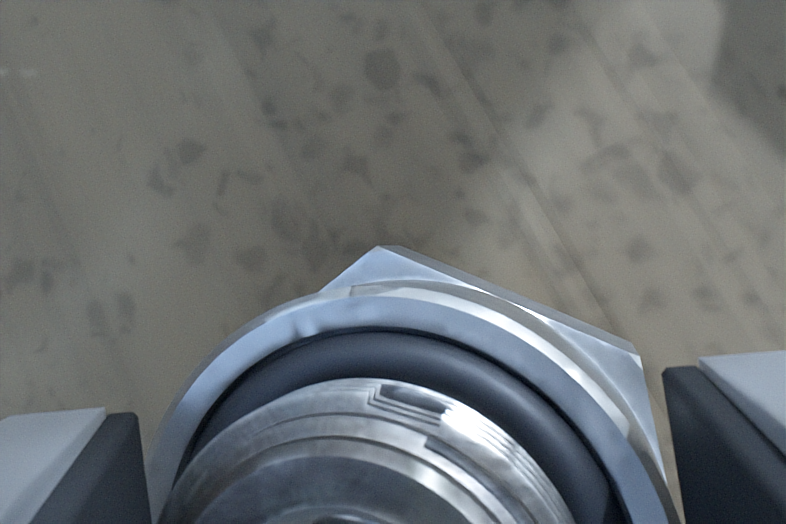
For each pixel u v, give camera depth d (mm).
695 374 60
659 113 90
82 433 62
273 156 100
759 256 86
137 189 103
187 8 105
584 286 90
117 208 104
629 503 62
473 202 94
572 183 91
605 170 91
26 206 107
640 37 92
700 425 54
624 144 91
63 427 64
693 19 91
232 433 59
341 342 68
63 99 107
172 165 103
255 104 101
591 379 64
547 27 94
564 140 92
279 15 102
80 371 102
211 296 99
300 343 72
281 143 100
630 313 88
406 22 98
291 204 98
